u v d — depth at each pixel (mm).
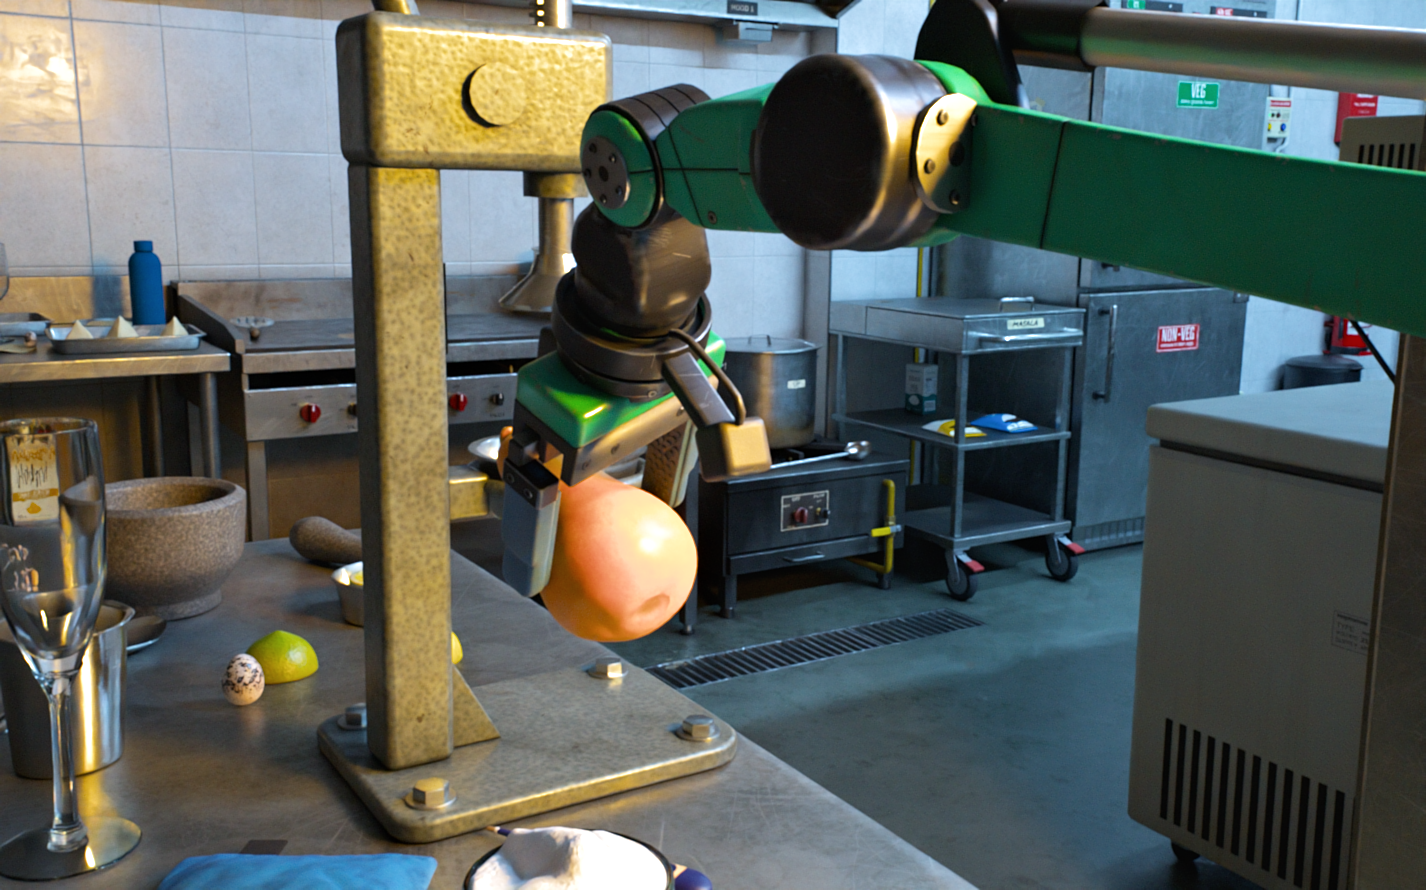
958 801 2799
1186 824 2460
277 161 3715
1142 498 4604
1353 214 286
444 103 719
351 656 1001
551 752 802
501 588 1168
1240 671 2332
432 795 733
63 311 3464
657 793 783
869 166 345
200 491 1145
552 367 494
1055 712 3276
